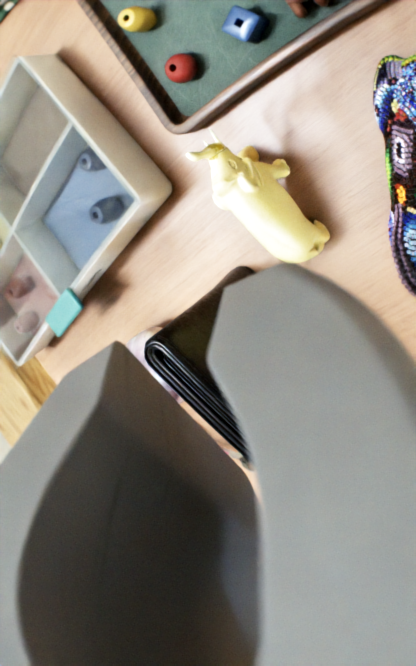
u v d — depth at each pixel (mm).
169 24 215
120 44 227
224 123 237
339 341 51
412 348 242
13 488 62
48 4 247
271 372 53
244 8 186
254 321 67
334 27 173
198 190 264
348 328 52
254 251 264
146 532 72
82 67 260
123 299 332
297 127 219
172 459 85
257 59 205
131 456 74
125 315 339
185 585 75
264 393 50
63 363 407
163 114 234
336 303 59
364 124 202
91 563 58
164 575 71
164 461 82
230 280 254
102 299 343
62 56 263
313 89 205
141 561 68
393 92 157
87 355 383
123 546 66
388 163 167
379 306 241
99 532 63
